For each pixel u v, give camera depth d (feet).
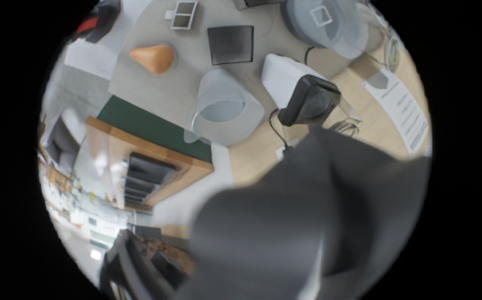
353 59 0.735
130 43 0.461
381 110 0.534
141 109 1.416
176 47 0.650
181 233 1.954
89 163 4.906
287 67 0.602
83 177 6.317
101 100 2.487
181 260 0.928
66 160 1.544
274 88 0.783
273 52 0.804
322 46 0.620
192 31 0.578
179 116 1.204
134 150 1.184
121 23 0.372
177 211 2.432
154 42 0.552
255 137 1.549
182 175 1.906
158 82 0.842
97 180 7.274
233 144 1.781
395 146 0.384
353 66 0.789
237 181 1.504
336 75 0.967
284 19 0.519
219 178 1.852
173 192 2.613
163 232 2.547
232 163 1.667
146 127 1.385
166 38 0.562
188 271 0.840
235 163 1.630
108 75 0.798
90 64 0.487
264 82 0.918
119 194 2.561
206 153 2.080
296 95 0.562
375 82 0.567
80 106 1.988
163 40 0.567
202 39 0.650
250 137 1.606
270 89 0.841
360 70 0.717
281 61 0.657
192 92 1.016
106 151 1.054
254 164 1.423
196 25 0.545
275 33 0.657
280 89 0.712
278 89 0.736
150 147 1.290
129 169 1.469
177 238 1.927
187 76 0.878
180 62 0.761
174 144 1.650
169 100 1.021
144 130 1.342
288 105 0.637
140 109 1.402
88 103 2.193
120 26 0.397
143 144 1.226
